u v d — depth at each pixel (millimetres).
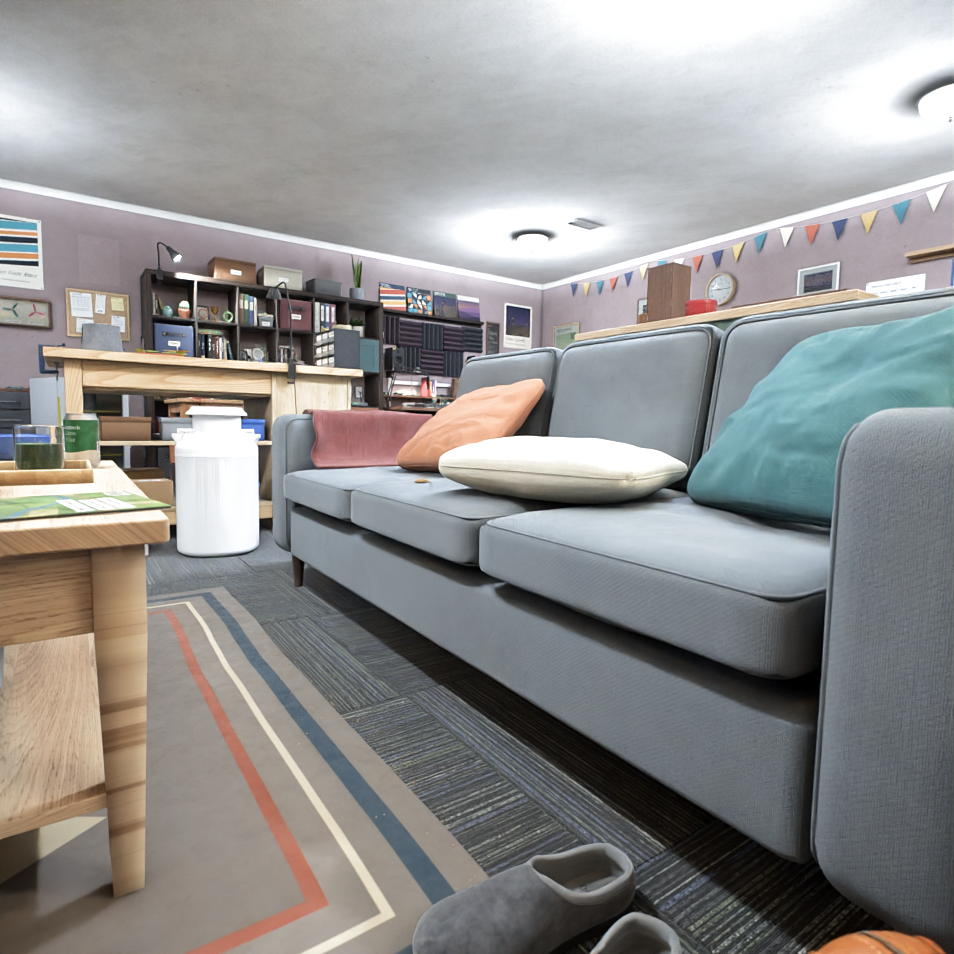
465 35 2860
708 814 893
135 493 904
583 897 656
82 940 655
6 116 3722
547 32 2826
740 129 3704
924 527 477
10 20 2816
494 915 626
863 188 4566
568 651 858
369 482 1548
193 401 4561
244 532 2536
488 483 1123
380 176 4519
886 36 2807
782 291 5307
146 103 3535
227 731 1099
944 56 2948
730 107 3453
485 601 1028
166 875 750
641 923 634
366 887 737
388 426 2112
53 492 897
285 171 4462
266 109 3577
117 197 5057
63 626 667
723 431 1091
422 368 7005
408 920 689
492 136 3857
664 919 700
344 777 964
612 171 4350
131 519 673
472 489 1249
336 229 5786
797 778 593
